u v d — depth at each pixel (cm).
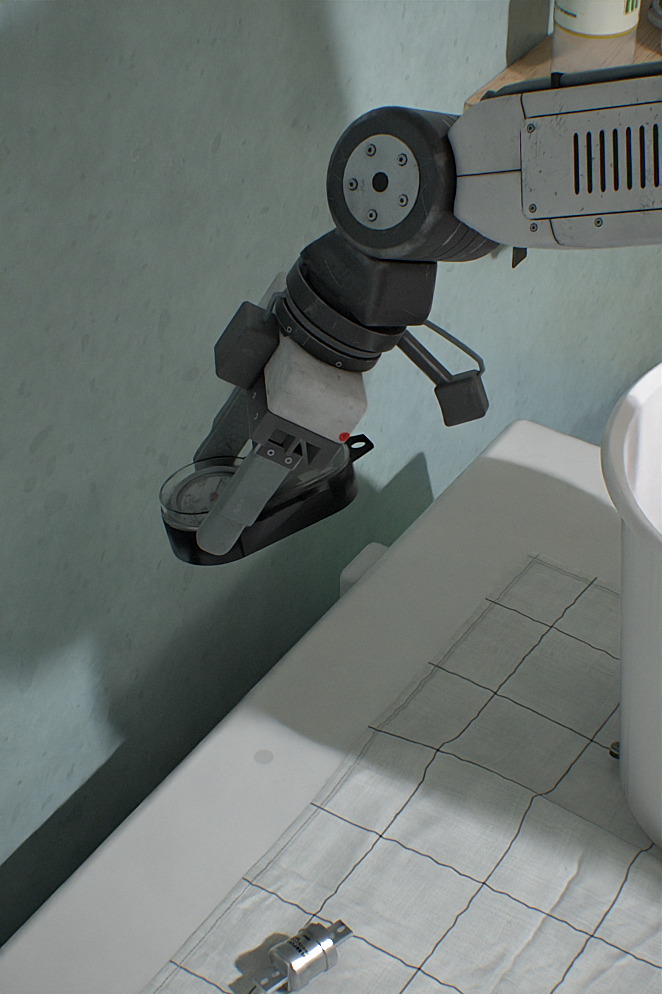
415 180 95.5
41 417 118.7
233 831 122.7
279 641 158.4
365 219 97.5
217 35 120.4
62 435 121.3
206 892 118.9
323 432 101.6
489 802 123.2
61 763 135.4
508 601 139.2
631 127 88.9
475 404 104.3
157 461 132.1
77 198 114.0
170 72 117.5
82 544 127.7
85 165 113.5
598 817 123.1
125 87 114.2
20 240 110.8
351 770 126.6
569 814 121.5
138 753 144.5
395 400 161.2
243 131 126.8
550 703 131.2
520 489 149.3
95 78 111.4
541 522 146.2
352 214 98.0
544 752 127.7
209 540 106.8
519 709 130.8
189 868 120.4
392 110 96.3
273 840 122.1
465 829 122.6
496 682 132.8
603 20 147.5
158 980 113.8
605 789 125.1
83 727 136.2
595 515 146.8
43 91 107.8
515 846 121.3
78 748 136.7
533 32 159.0
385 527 168.5
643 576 108.8
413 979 113.7
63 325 117.3
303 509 109.9
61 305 116.4
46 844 137.6
